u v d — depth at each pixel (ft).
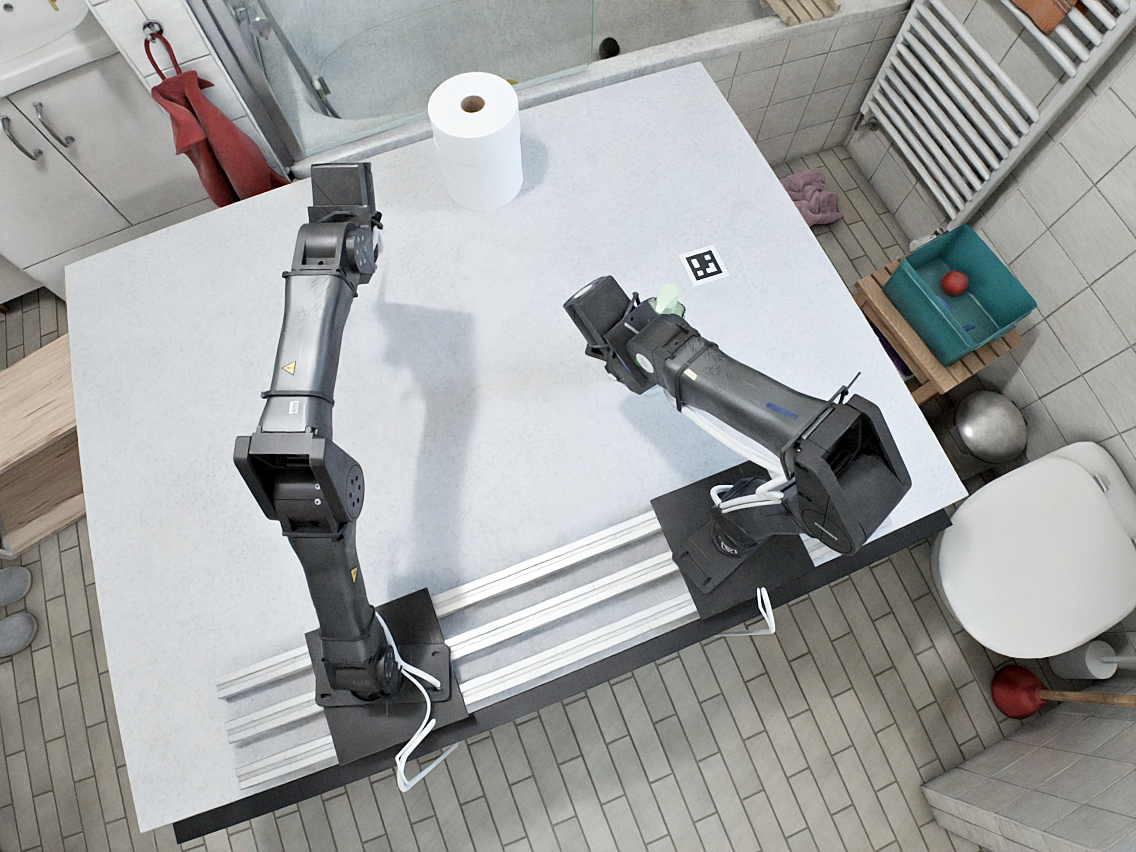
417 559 3.133
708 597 2.955
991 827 3.932
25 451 4.495
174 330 3.577
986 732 4.945
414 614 2.928
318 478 1.873
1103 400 4.314
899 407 3.409
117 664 2.942
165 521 3.192
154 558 3.125
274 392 1.895
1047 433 4.935
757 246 3.763
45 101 4.145
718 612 2.931
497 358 3.508
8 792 4.739
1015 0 4.063
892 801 4.781
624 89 4.201
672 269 3.705
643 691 5.096
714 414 2.051
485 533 3.178
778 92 5.810
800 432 1.739
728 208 3.859
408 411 3.402
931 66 5.084
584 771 4.887
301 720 2.870
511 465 3.299
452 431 3.363
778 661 5.169
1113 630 4.848
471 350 3.525
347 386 3.452
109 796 4.763
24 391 4.666
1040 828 3.440
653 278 3.684
